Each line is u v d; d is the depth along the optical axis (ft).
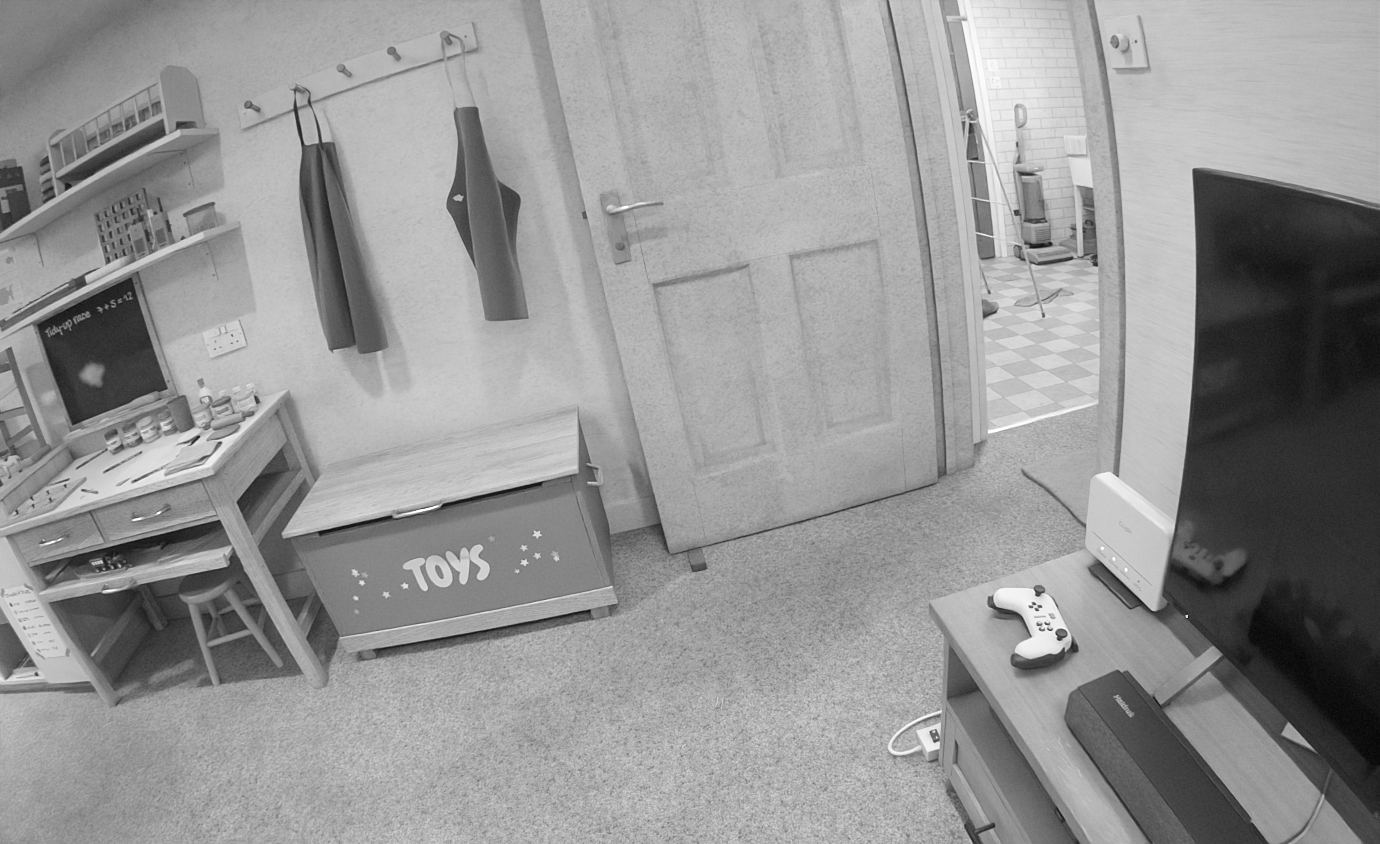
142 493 4.728
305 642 5.671
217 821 4.227
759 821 3.968
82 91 4.834
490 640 6.163
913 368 6.625
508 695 5.446
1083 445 7.221
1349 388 1.465
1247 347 1.910
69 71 4.694
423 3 5.314
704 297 6.072
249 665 6.201
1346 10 1.380
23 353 5.719
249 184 5.668
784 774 4.286
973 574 5.743
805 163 5.795
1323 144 1.794
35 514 4.659
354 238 5.875
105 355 5.942
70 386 5.969
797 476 6.840
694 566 6.598
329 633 6.590
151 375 6.133
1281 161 2.061
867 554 6.347
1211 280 2.015
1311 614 1.719
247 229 5.829
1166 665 2.532
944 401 6.939
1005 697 2.674
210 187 5.593
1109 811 2.004
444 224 6.154
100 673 5.555
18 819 3.877
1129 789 1.953
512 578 5.937
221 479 4.973
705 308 6.110
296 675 5.987
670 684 5.297
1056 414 7.991
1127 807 1.989
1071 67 13.696
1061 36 13.368
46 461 5.713
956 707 3.464
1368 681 1.416
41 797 4.222
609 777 4.510
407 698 5.545
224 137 5.436
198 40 4.980
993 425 8.085
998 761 3.058
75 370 5.920
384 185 5.923
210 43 5.025
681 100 5.411
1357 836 1.379
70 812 4.107
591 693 5.340
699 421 6.503
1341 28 1.448
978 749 3.164
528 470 5.669
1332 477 1.590
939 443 7.160
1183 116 2.566
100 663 5.862
